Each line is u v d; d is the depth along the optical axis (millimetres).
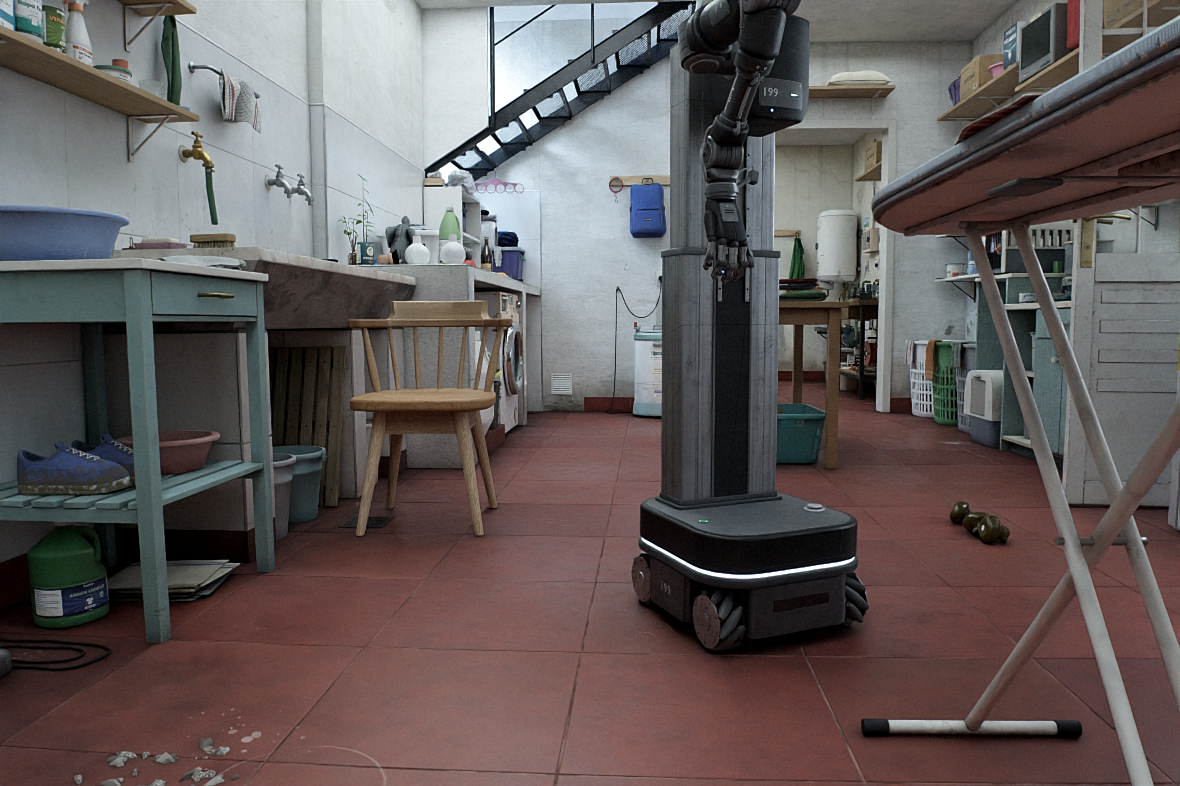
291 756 1228
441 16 5141
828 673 1521
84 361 2133
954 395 5136
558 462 3886
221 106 2757
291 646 1657
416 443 3710
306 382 2998
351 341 3029
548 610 1871
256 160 3109
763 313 1858
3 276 1619
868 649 1632
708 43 1532
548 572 2160
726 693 1443
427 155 5231
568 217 6010
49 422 2015
